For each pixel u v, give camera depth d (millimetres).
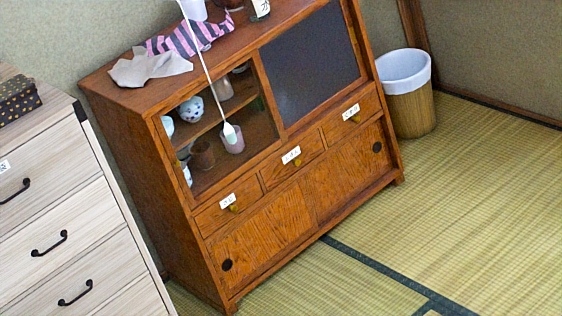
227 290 3517
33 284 2926
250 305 3589
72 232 2956
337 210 3764
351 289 3513
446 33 4139
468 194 3746
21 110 2853
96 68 3431
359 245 3685
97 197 2974
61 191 2897
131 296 3145
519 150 3870
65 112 2836
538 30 3728
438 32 4174
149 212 3576
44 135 2817
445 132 4090
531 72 3881
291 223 3613
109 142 3488
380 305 3414
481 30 3966
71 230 2952
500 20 3853
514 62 3923
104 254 3043
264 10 3340
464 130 4066
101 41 3414
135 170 3443
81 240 2981
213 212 3381
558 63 3744
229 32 3361
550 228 3486
